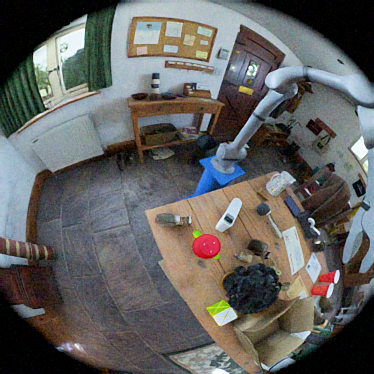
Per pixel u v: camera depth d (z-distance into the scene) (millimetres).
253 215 412
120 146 1380
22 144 446
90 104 729
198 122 1493
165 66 679
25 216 550
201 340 421
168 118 1322
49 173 1026
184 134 1389
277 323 149
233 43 462
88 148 1074
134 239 956
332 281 159
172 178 1366
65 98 603
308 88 914
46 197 924
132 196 1174
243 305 135
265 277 162
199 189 729
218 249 236
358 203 812
